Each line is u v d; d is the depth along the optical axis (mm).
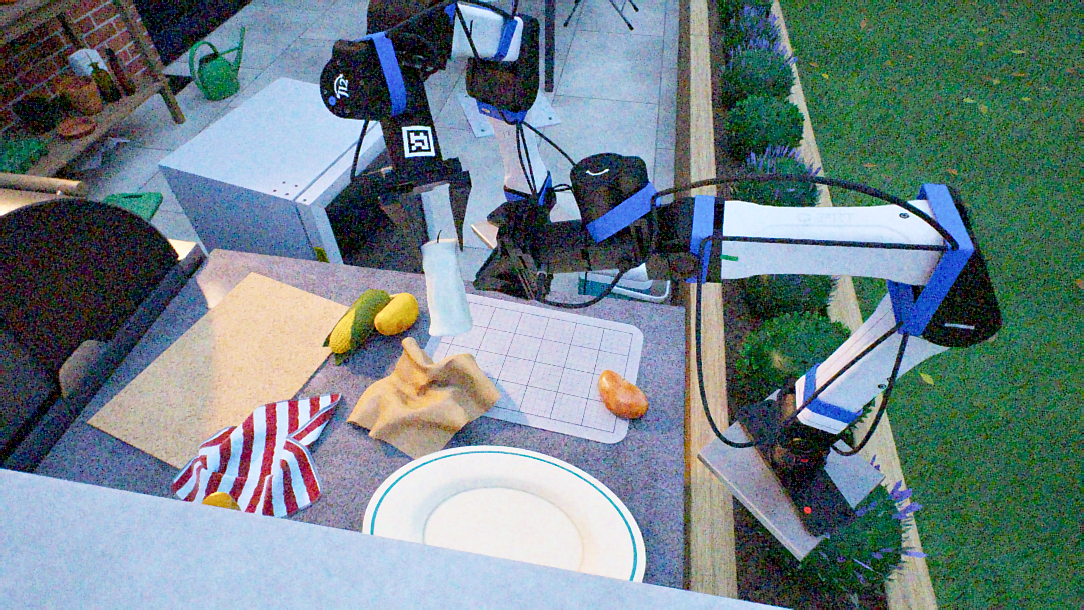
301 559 291
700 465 1397
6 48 2670
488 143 3043
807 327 1407
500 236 603
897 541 1113
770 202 1888
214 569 287
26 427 903
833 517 779
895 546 1110
